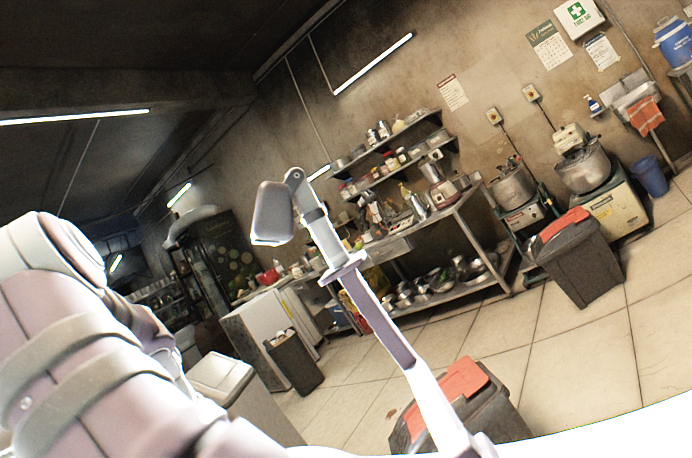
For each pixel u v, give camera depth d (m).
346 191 2.926
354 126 3.118
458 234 2.858
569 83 2.742
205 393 0.888
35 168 1.862
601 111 2.565
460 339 1.797
